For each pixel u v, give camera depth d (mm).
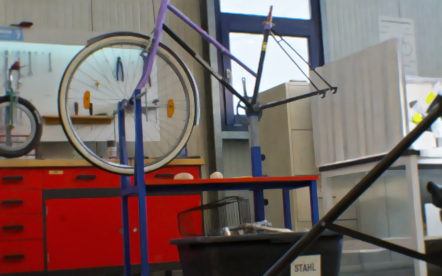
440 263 2188
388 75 4609
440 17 7487
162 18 3868
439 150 4553
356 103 4890
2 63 5389
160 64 6109
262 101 5776
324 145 5233
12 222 4633
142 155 3572
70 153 5690
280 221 5530
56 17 5787
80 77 5625
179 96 6144
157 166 3751
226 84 3956
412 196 4477
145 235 3525
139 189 3544
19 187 4680
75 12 5857
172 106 3824
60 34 5481
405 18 7289
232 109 6188
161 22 3863
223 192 6042
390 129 4584
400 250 2210
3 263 4578
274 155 5611
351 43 6969
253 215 6290
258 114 3982
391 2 7242
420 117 4948
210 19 6204
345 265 5513
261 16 6451
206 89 6255
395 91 4578
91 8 5923
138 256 4951
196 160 5196
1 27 5302
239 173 6286
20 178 4650
